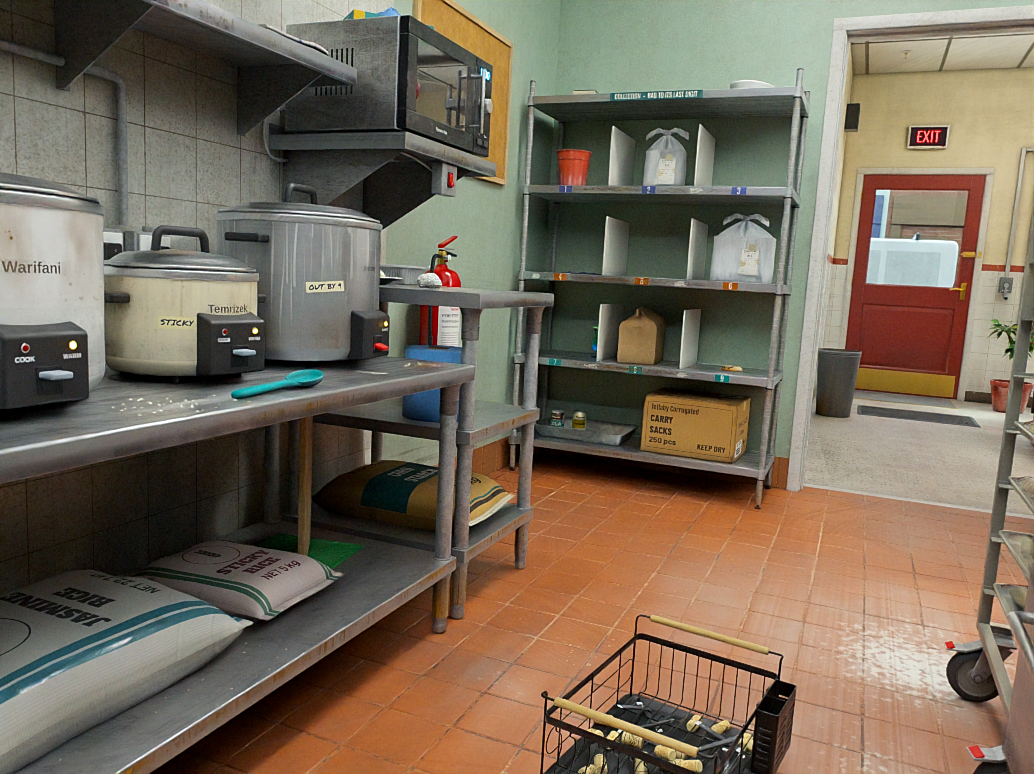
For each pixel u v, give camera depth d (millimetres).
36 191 1069
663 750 1477
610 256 3674
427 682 1832
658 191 3437
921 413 6470
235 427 1259
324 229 1732
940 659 2093
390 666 1900
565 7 3958
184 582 1674
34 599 1387
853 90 7540
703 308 3849
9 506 1615
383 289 2114
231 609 1620
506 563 2614
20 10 1533
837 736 1703
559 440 3786
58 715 1170
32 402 1063
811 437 5172
